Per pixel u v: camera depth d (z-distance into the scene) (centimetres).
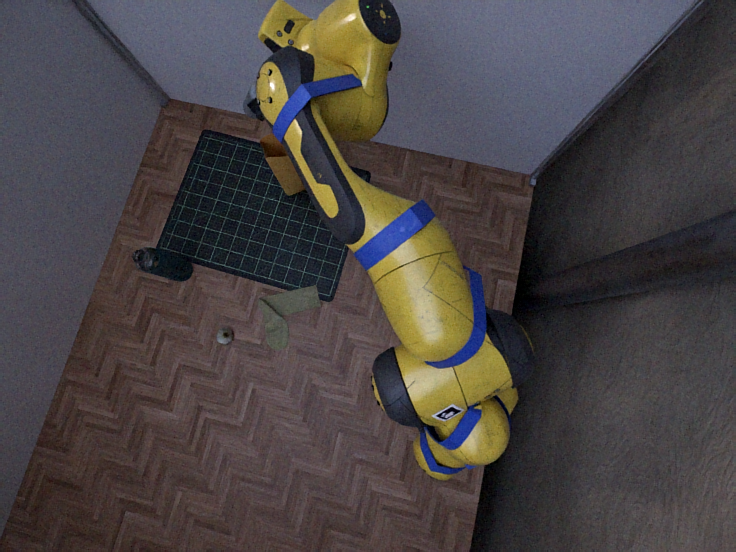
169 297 116.9
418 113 103.7
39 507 106.9
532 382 117.9
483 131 104.5
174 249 119.4
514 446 119.7
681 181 73.7
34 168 90.8
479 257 116.6
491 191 120.4
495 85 86.3
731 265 50.8
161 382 112.3
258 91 45.8
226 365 112.7
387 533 103.4
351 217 41.1
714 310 59.5
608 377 81.5
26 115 86.1
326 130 43.2
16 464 105.1
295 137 43.8
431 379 45.9
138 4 88.7
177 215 121.4
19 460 105.8
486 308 47.5
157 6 87.8
